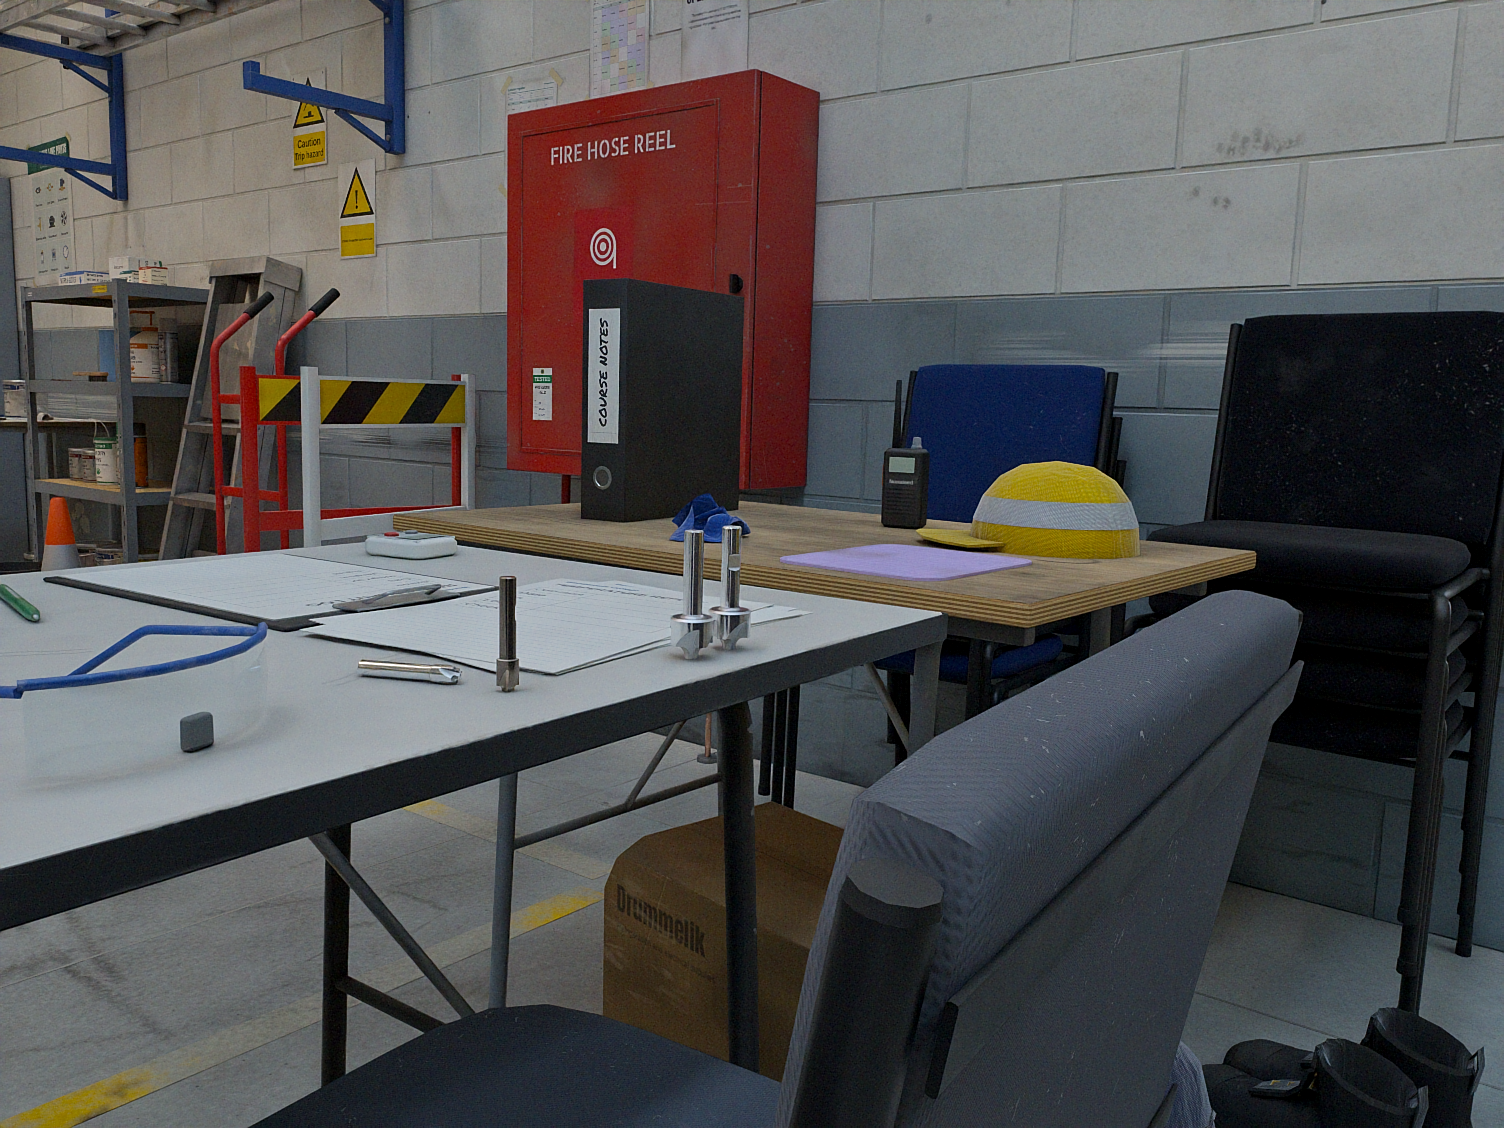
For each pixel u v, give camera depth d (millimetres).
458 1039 794
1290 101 2146
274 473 4313
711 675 734
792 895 1525
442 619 862
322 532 3029
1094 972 370
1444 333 1879
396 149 3668
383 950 1949
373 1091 732
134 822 458
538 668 722
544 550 1439
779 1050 1429
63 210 5150
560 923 2068
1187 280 2284
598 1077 755
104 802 479
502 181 3438
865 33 2666
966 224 2556
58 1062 1602
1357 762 2175
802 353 2804
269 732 583
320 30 3909
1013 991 274
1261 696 511
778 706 2266
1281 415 2013
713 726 3125
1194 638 440
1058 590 1115
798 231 2743
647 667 747
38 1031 1677
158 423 4807
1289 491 1996
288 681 686
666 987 1589
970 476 2408
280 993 1801
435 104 3588
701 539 764
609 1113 716
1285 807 2259
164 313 4699
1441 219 2019
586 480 1638
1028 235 2473
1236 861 2325
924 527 1662
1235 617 490
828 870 1610
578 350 2970
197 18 4215
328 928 1250
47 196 5232
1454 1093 1382
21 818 459
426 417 3332
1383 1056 1433
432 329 3696
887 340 2702
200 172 4442
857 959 233
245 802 485
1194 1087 911
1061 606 1079
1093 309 2402
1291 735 1734
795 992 1400
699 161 2682
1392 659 1704
